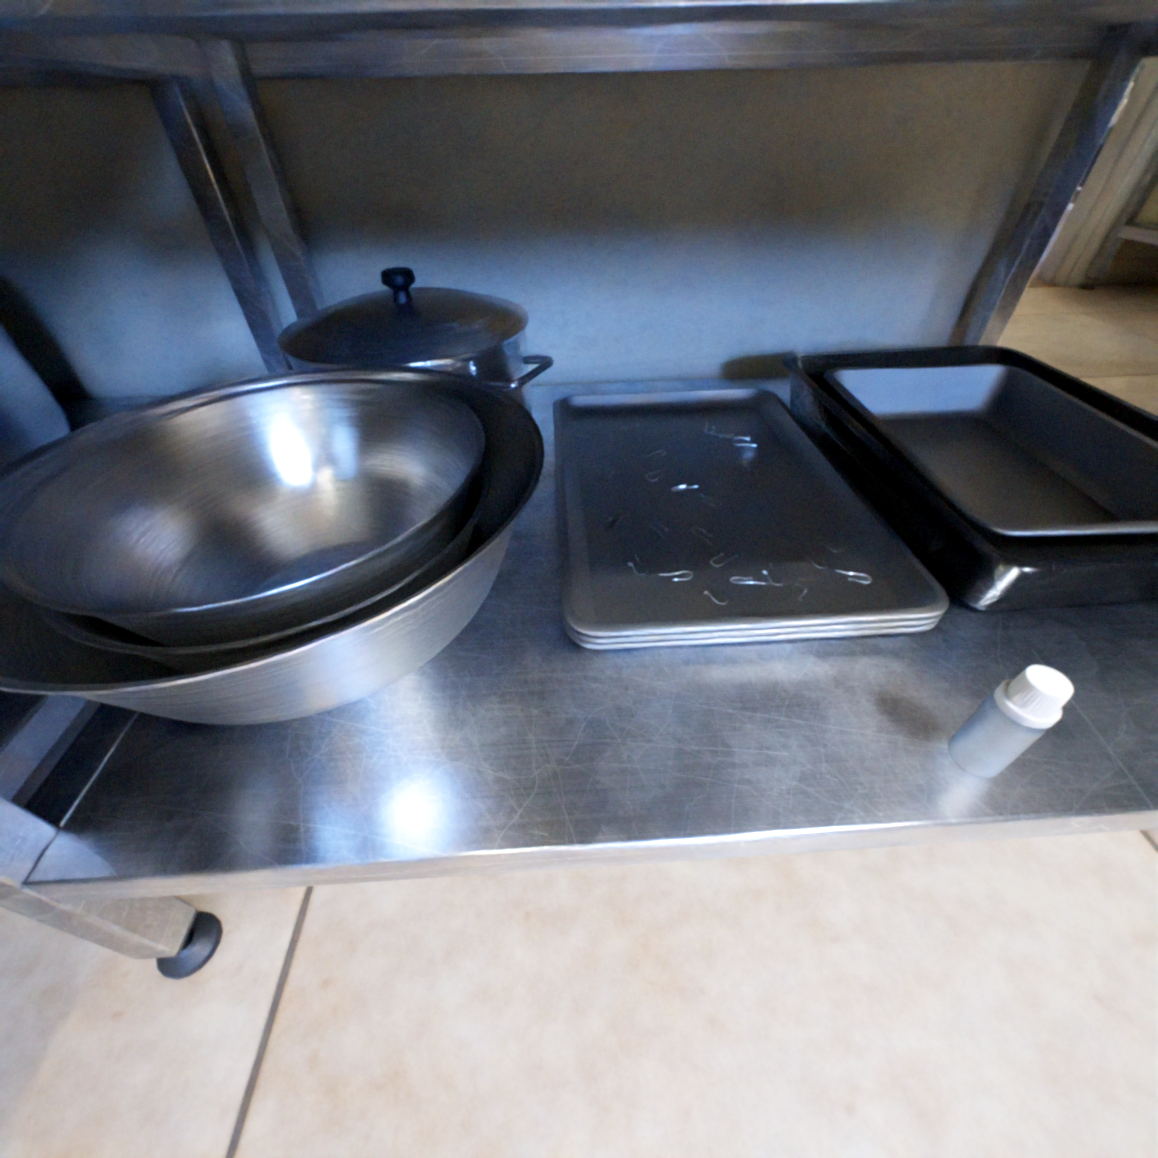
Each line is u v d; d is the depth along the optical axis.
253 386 0.401
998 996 0.356
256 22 0.270
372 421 0.395
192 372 0.709
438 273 0.645
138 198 0.579
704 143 0.574
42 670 0.239
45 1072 0.336
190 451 0.357
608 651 0.361
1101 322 1.449
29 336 0.667
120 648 0.224
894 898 0.401
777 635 0.345
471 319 0.485
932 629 0.371
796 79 0.543
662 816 0.275
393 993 0.363
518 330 0.497
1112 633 0.365
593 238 0.629
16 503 0.268
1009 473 0.515
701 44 0.503
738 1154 0.304
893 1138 0.308
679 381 0.724
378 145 0.560
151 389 0.721
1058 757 0.296
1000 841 0.431
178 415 0.351
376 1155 0.306
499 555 0.288
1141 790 0.281
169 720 0.326
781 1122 0.313
